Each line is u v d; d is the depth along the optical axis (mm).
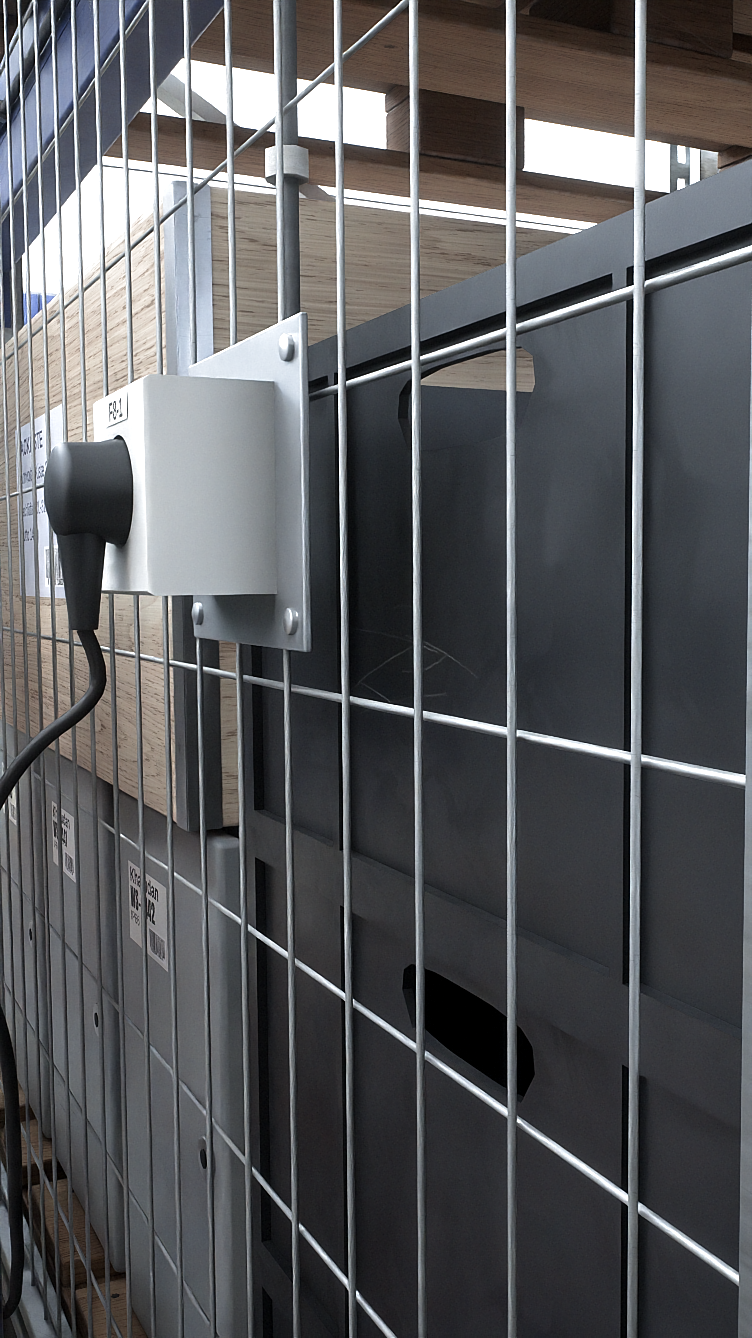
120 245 798
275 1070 595
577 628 359
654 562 327
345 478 398
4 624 1241
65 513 426
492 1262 418
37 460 1057
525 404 647
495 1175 414
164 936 818
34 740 442
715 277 302
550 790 375
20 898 956
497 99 1266
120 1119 979
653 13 1179
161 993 832
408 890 451
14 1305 603
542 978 374
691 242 302
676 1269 331
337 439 492
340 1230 520
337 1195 534
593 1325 367
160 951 828
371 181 1527
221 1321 748
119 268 803
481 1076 424
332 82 1535
